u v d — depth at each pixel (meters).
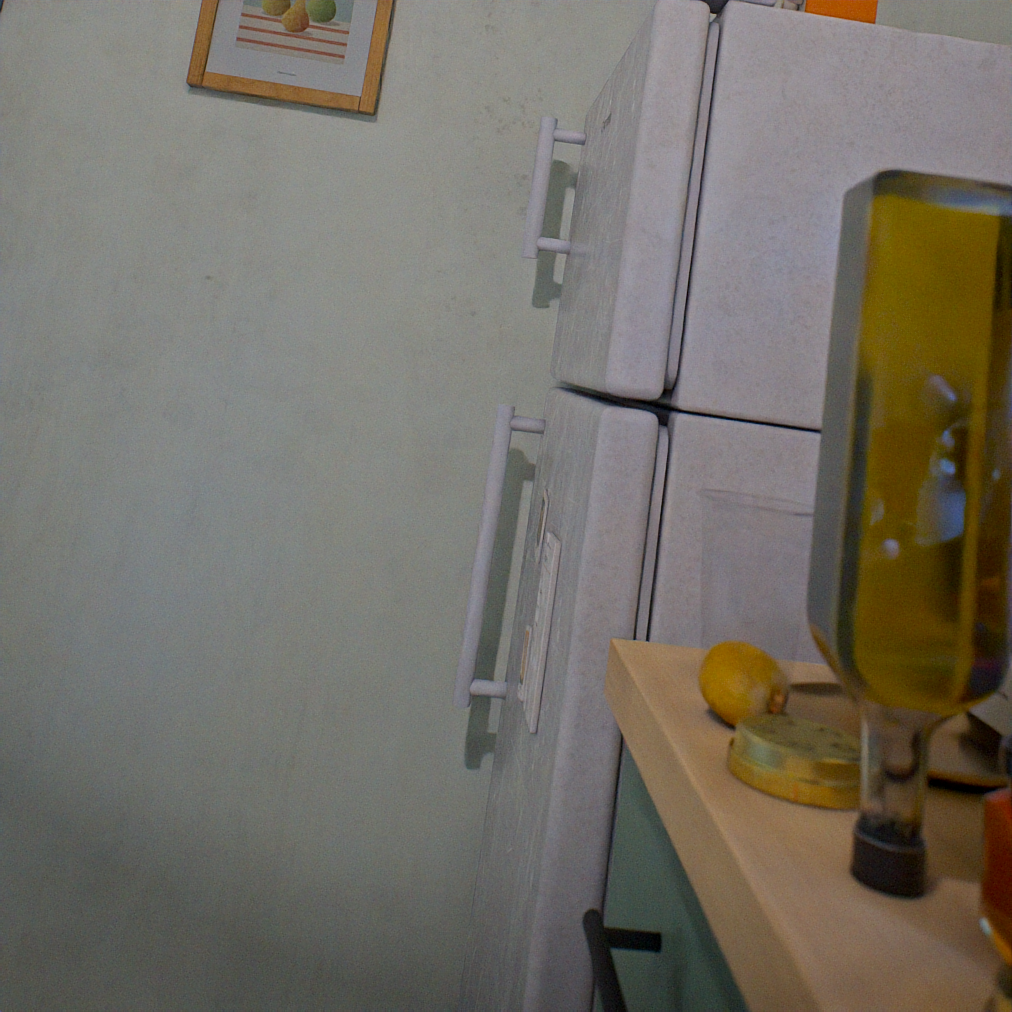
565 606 1.050
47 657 1.473
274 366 1.555
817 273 1.054
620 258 1.046
